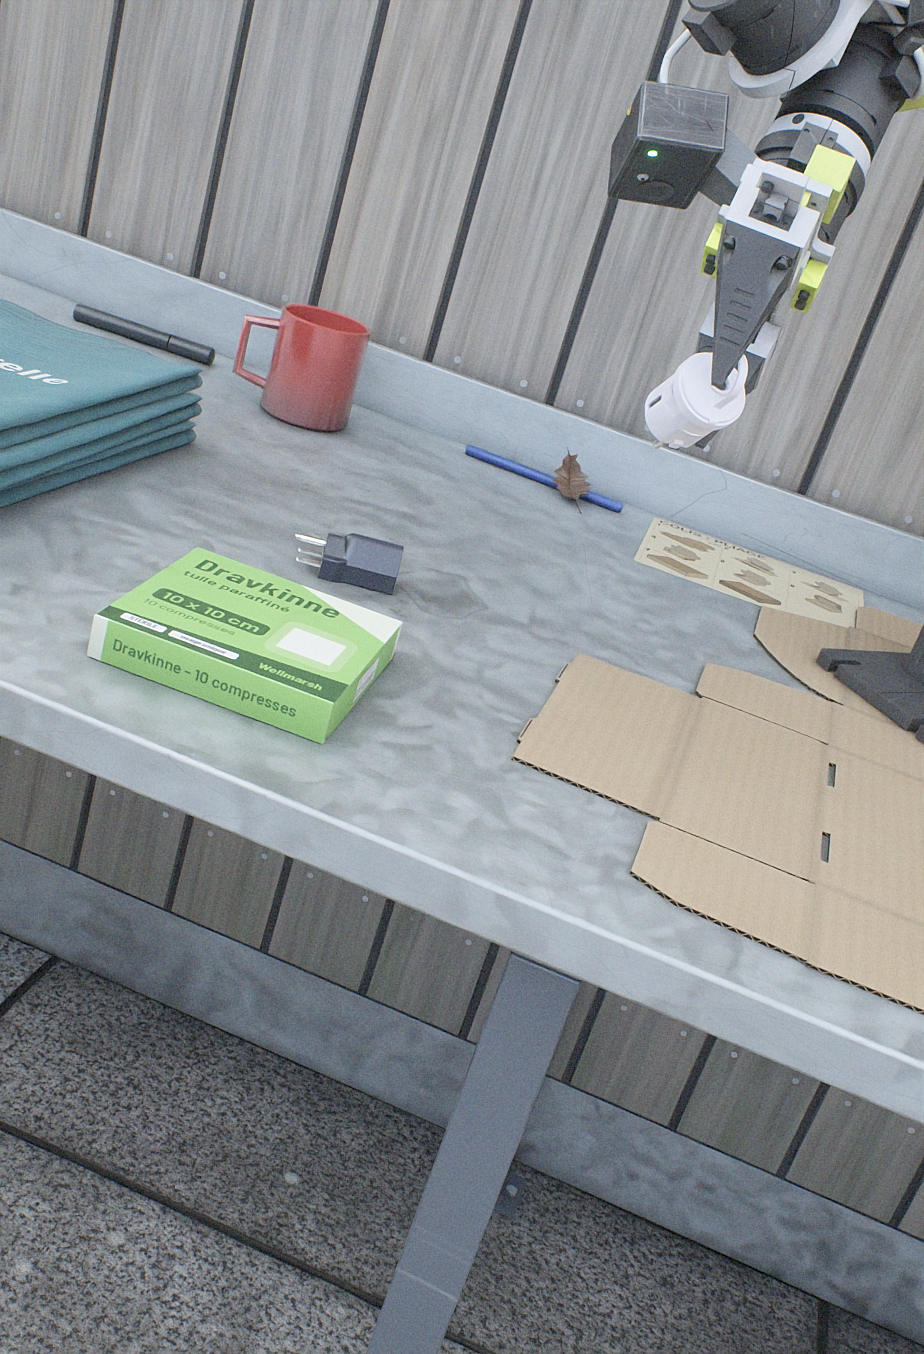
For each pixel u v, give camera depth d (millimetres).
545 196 1270
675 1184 1576
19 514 884
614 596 1071
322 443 1212
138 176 1367
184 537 928
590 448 1316
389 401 1354
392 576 935
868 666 1049
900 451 1258
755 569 1243
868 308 1227
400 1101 1643
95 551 866
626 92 1224
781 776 850
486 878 656
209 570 825
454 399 1336
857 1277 1551
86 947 1697
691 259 1253
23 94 1372
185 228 1371
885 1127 1480
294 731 727
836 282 1227
